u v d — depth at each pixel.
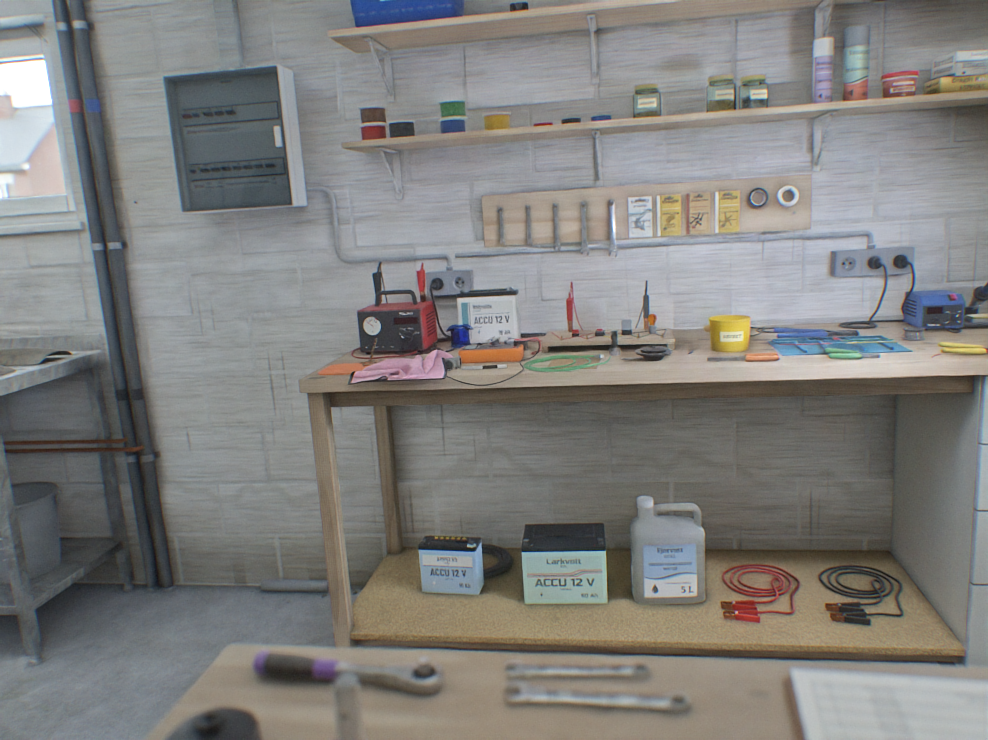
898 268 2.274
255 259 2.628
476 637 2.141
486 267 2.513
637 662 0.792
